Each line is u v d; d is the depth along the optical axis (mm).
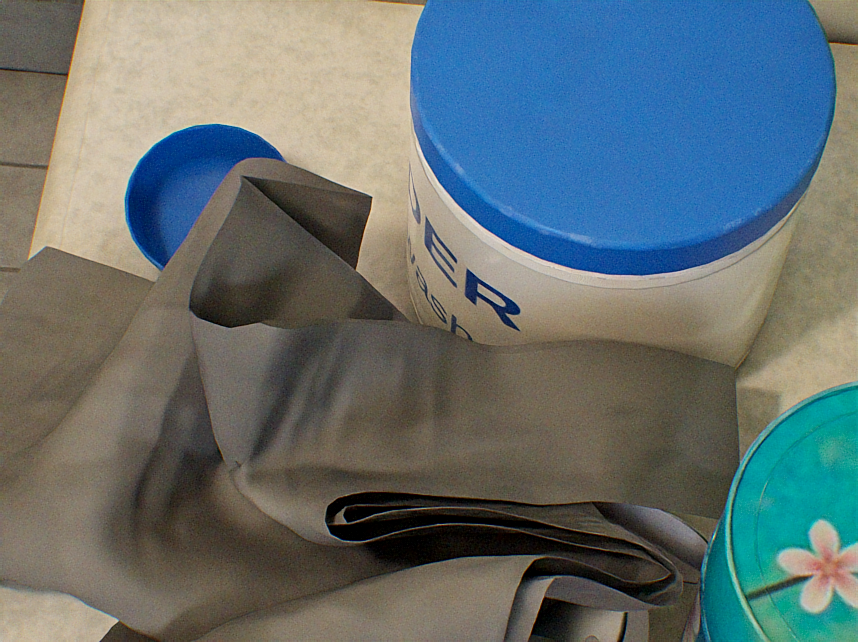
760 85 558
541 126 550
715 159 546
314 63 688
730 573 469
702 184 542
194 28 693
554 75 558
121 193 661
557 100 554
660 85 557
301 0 700
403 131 675
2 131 1754
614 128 550
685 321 573
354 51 690
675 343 583
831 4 687
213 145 647
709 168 545
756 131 551
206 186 654
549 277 553
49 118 1762
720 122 552
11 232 1706
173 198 652
